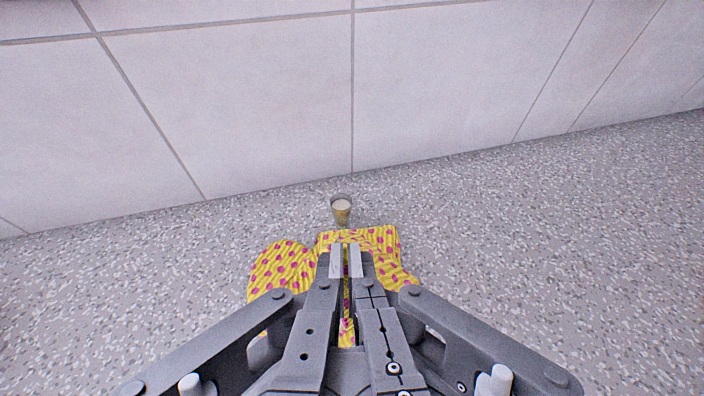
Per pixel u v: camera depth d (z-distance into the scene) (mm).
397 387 64
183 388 72
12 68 154
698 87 329
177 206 262
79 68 161
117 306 203
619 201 264
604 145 318
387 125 253
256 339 188
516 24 210
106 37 154
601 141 322
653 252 229
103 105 180
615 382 172
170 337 189
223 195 267
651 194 270
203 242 237
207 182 250
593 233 241
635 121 347
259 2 159
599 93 293
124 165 216
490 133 297
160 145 211
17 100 166
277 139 234
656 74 293
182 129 206
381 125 251
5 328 193
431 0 182
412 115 251
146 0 146
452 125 273
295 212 257
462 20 197
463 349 88
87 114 181
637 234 241
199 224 249
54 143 190
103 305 203
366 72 208
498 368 77
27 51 150
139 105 185
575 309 200
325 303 104
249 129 220
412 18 187
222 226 248
